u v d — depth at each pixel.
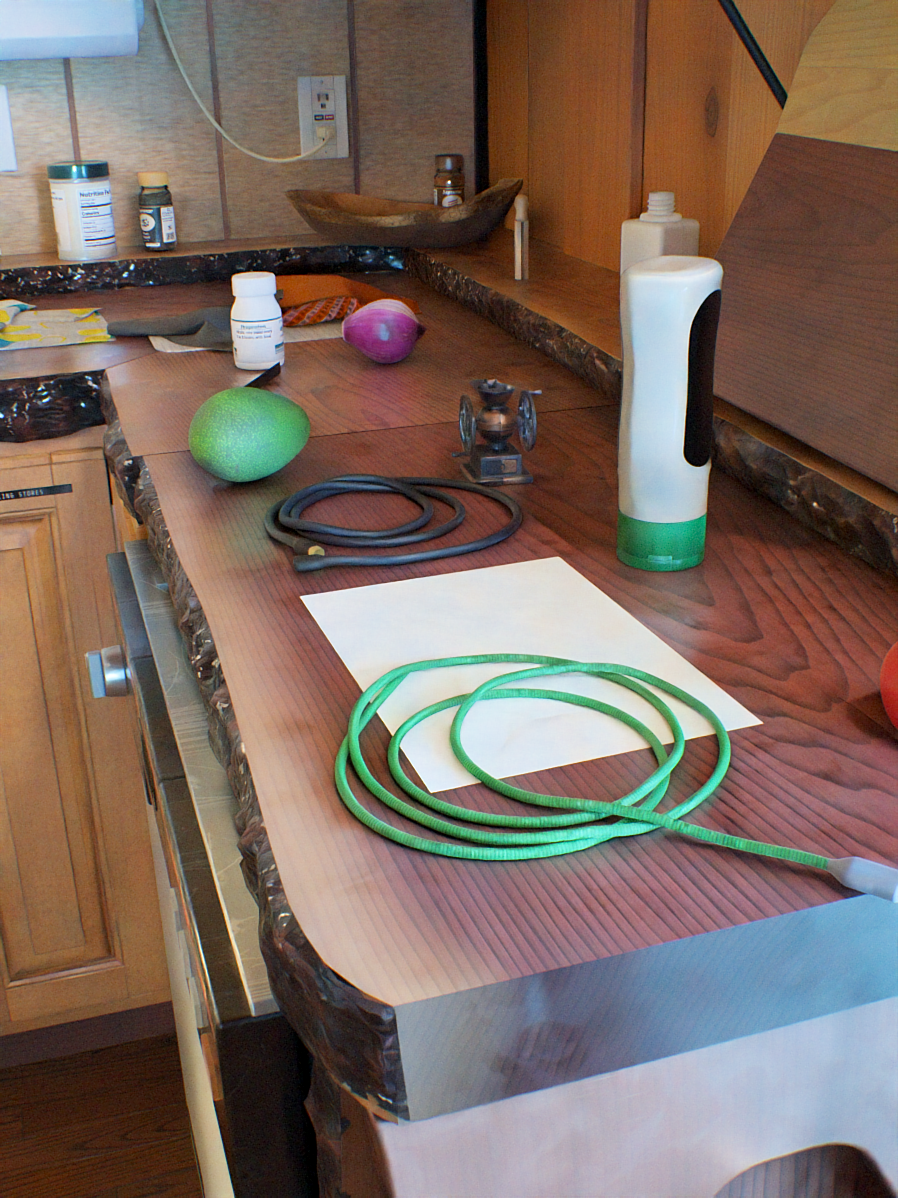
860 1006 0.530
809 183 0.973
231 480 0.975
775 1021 0.512
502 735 0.622
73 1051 1.751
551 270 1.615
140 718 0.837
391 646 0.716
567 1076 0.488
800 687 0.661
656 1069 0.507
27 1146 1.602
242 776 0.610
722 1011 0.500
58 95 1.802
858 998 0.522
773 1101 0.535
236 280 1.298
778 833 0.541
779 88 1.079
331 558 0.813
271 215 1.952
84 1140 1.611
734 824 0.548
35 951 1.569
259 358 1.318
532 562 0.826
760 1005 0.506
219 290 1.768
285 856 0.534
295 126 1.915
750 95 1.256
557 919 0.492
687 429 0.765
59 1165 1.574
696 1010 0.496
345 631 0.736
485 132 2.067
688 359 0.749
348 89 1.919
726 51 1.319
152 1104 1.666
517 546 0.853
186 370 1.336
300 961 0.481
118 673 1.004
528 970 0.465
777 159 1.020
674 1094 0.515
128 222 1.894
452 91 1.966
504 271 1.615
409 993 0.455
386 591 0.787
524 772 0.591
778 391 0.934
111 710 1.484
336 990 0.464
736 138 1.292
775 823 0.548
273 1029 0.567
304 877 0.520
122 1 1.667
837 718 0.631
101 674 1.015
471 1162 0.495
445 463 1.023
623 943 0.478
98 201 1.771
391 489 0.956
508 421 0.960
